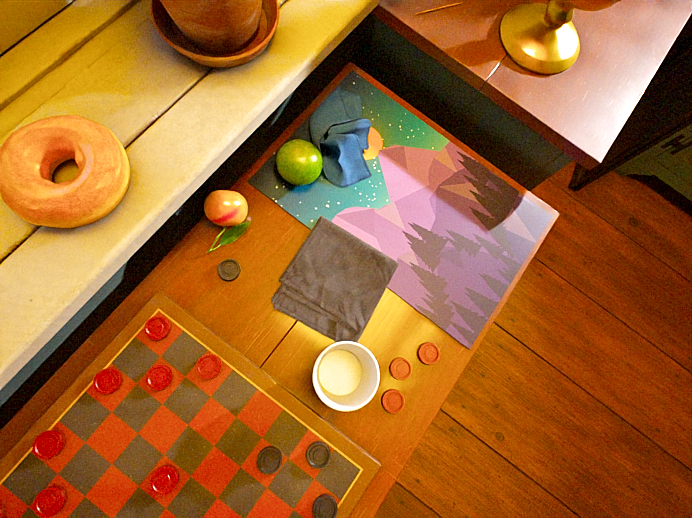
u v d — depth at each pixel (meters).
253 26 0.362
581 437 1.220
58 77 0.361
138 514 0.407
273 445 0.439
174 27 0.376
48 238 0.320
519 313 1.293
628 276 1.378
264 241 0.508
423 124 0.578
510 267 0.540
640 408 1.267
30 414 0.429
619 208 1.442
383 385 0.483
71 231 0.324
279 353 0.477
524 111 0.516
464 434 1.179
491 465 1.167
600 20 0.568
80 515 0.400
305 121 0.555
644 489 1.207
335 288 0.500
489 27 0.539
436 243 0.535
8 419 0.479
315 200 0.528
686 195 1.373
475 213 0.553
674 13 0.590
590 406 1.249
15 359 0.301
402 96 0.669
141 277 0.534
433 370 0.495
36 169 0.305
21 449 0.408
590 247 1.387
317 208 0.525
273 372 0.471
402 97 0.671
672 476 1.228
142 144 0.350
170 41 0.352
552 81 0.530
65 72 0.363
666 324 1.352
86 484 0.407
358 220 0.528
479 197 0.560
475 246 0.541
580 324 1.311
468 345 0.506
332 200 0.531
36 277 0.312
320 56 0.410
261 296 0.491
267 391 0.451
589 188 1.447
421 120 0.579
